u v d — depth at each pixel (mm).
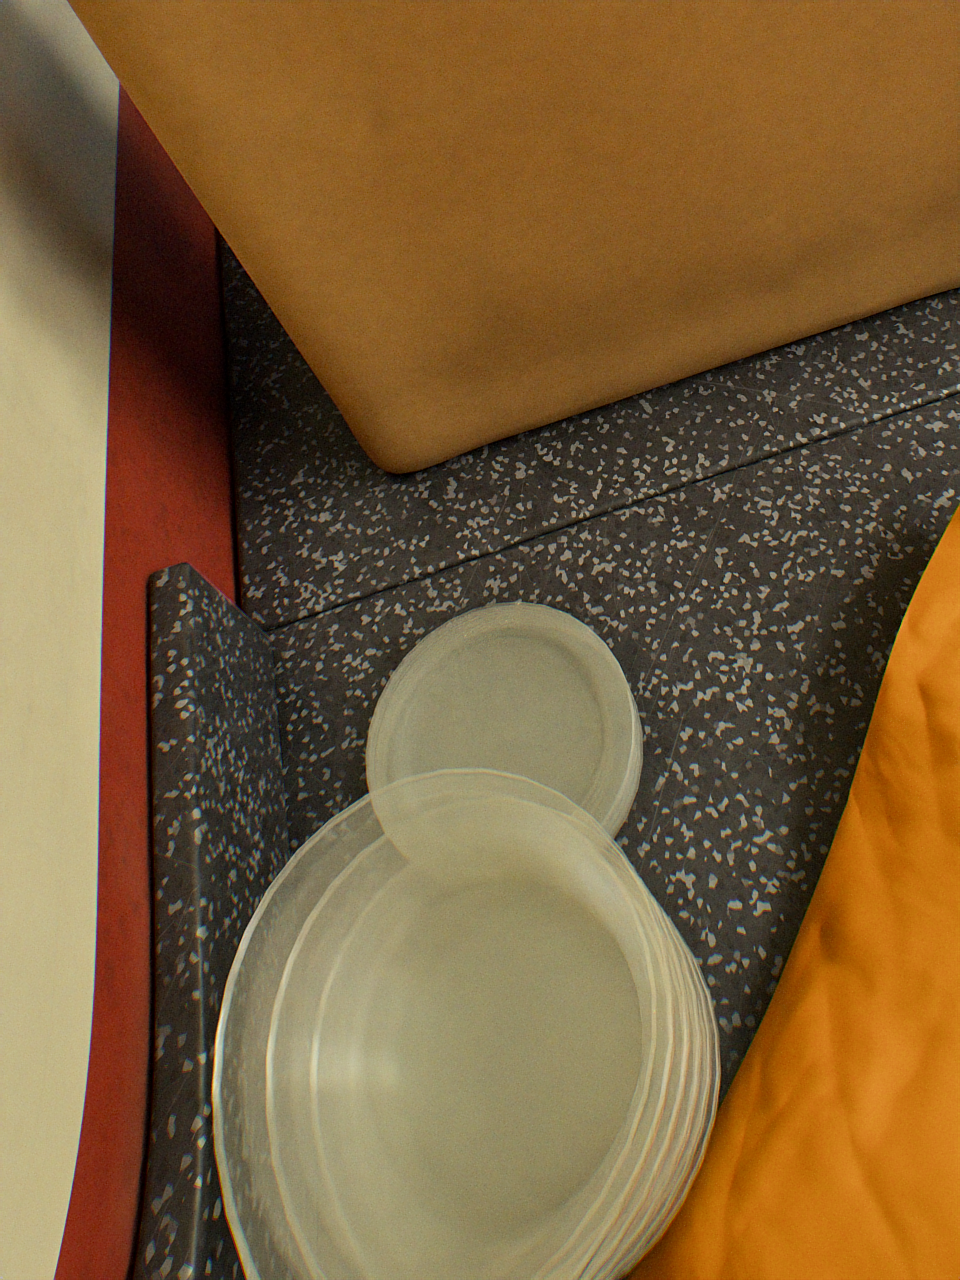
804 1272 212
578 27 257
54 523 266
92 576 276
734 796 297
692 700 315
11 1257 188
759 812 293
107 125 396
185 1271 207
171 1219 212
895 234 355
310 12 239
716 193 313
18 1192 190
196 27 233
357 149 270
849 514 343
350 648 344
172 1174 215
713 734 308
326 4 238
